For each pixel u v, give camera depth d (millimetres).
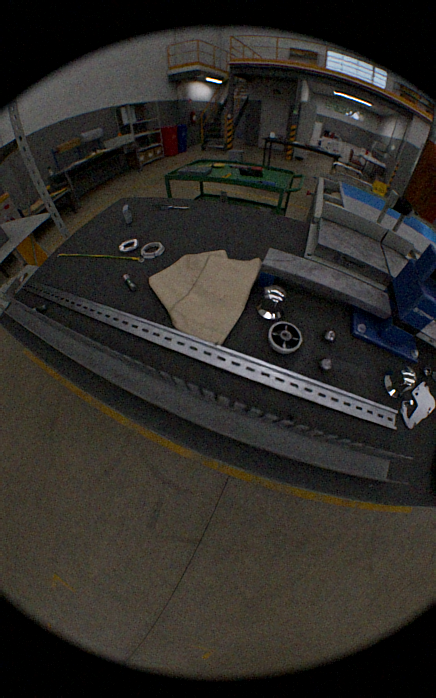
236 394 297
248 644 368
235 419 279
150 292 386
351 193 888
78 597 465
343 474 239
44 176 1883
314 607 517
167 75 1947
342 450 254
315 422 277
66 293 386
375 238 430
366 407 283
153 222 519
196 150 4349
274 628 450
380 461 241
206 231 486
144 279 404
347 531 771
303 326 351
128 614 474
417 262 225
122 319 356
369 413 279
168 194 1048
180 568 705
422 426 260
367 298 311
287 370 306
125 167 3273
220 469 976
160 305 370
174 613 528
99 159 2688
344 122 3627
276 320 356
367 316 350
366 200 865
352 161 3549
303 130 3143
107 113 1927
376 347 334
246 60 1370
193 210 548
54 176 1907
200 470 973
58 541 677
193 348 330
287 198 1199
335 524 802
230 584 659
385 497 214
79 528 754
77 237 516
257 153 4157
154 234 486
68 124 1471
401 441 253
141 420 277
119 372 308
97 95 1340
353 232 439
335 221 452
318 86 2109
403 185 2901
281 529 817
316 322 356
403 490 213
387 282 386
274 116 3668
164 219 525
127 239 481
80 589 513
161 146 3691
